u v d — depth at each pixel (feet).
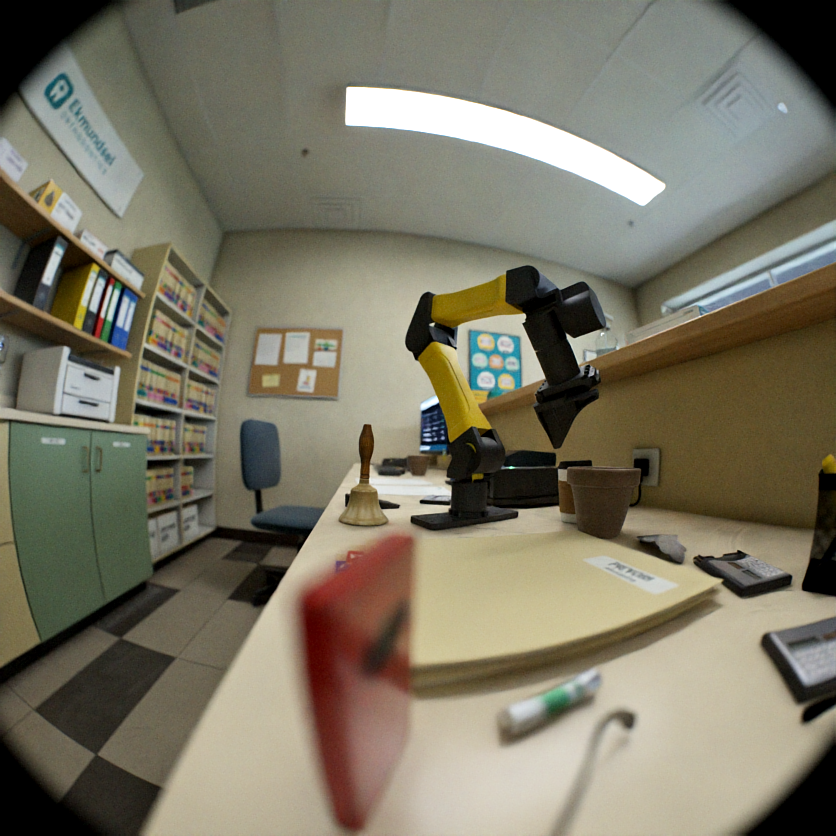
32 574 1.433
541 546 1.053
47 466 1.984
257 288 8.585
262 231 8.709
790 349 0.858
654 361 1.778
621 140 4.429
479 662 0.441
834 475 0.316
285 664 0.434
